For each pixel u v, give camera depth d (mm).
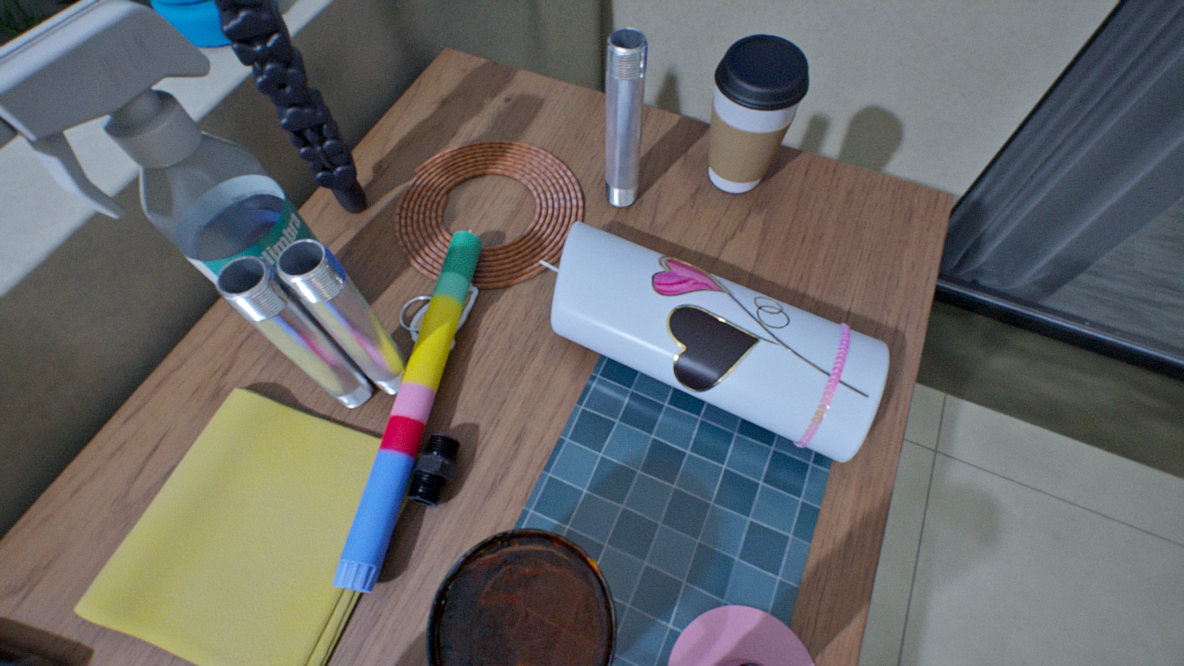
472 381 393
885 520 344
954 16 728
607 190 457
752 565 332
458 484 359
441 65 556
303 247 280
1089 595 997
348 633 319
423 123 517
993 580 1012
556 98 530
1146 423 1145
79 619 325
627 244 388
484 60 559
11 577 337
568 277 362
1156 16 782
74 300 352
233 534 341
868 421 315
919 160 912
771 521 344
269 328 286
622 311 351
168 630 315
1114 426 1143
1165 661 948
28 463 361
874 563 332
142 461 370
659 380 390
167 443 375
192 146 272
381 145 505
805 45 838
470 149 495
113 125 256
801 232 449
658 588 327
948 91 807
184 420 383
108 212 258
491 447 370
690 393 353
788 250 441
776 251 441
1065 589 1003
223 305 426
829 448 324
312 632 313
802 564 332
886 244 442
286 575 328
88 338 368
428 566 336
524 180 476
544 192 475
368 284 433
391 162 494
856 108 885
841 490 352
